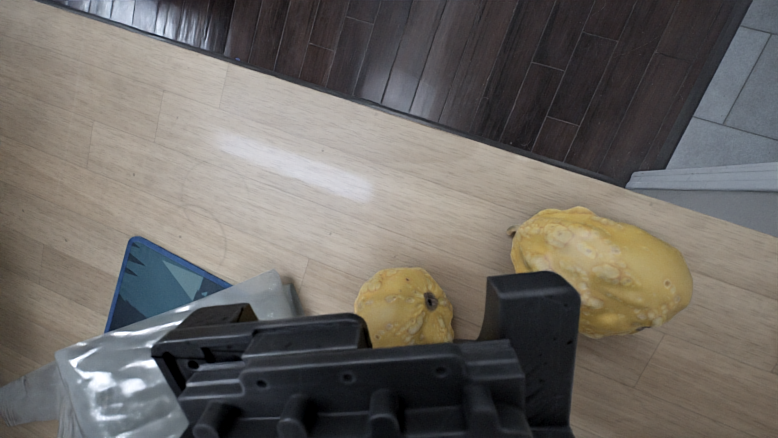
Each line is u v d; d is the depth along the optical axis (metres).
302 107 0.198
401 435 0.057
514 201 0.181
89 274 0.251
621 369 0.182
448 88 1.108
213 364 0.074
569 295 0.070
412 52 1.114
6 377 0.287
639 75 0.993
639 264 0.117
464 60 1.085
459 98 1.105
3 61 0.238
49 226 0.252
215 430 0.060
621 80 1.004
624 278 0.117
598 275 0.122
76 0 1.349
